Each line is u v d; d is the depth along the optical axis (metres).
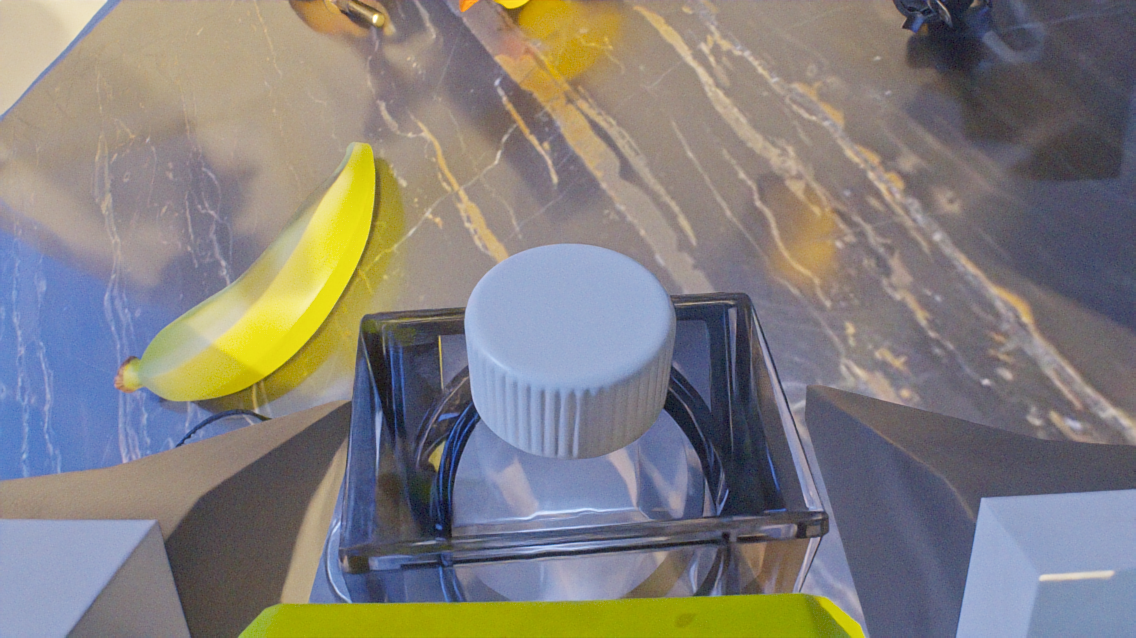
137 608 0.070
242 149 0.594
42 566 0.068
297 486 0.111
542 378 0.116
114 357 0.566
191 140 0.634
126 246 0.617
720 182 0.393
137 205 0.634
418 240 0.471
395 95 0.535
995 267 0.319
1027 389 0.296
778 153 0.385
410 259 0.468
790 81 0.398
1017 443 0.092
